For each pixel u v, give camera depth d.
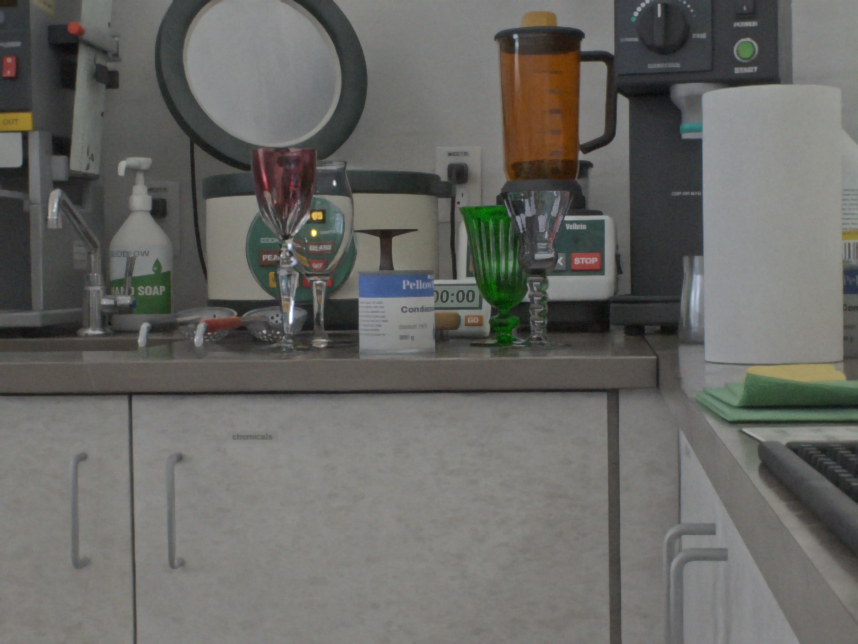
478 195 2.410
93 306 2.063
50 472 1.537
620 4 1.905
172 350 1.689
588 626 1.488
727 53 1.876
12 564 1.544
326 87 2.300
